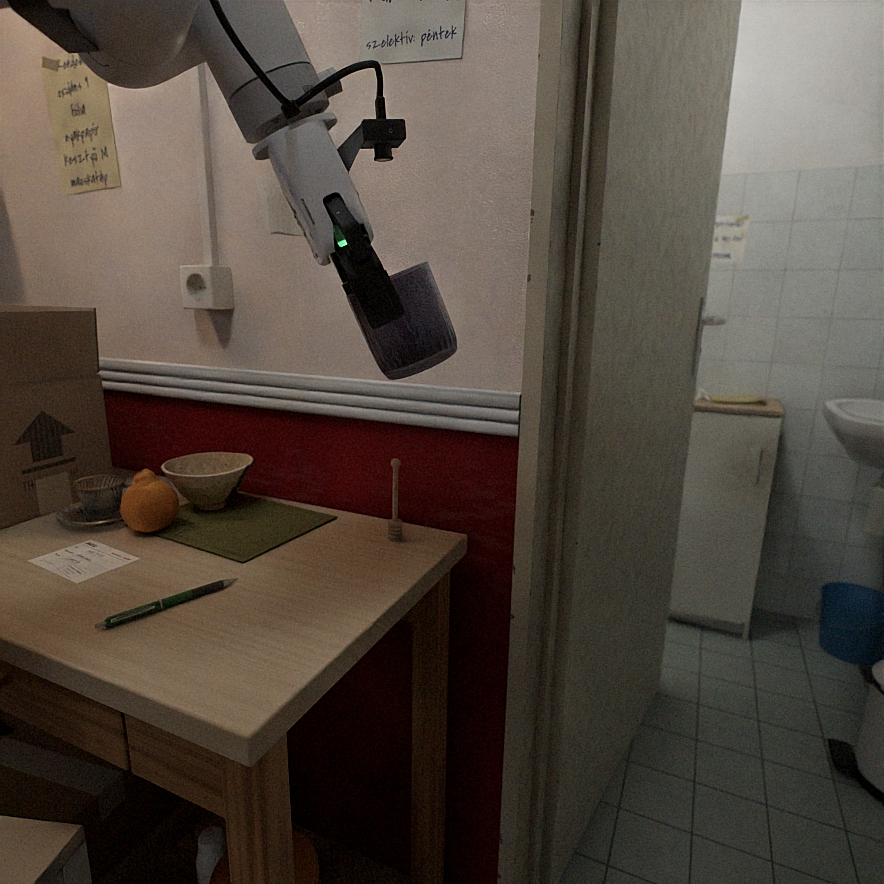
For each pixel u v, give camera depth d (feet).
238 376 3.006
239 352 3.021
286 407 2.919
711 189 4.324
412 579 2.179
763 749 4.840
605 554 3.473
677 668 5.892
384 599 2.031
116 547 2.407
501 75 2.209
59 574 2.165
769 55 5.920
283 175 1.487
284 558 2.334
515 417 2.428
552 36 2.086
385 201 2.510
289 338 2.871
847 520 6.490
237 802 1.591
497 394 2.445
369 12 2.365
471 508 2.648
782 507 6.733
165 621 1.871
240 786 1.571
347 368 2.767
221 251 2.933
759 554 6.118
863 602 6.352
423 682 2.679
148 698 1.523
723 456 6.065
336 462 2.909
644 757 4.732
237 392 3.037
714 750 4.820
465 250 2.409
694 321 4.505
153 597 2.017
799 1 5.735
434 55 2.293
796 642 6.383
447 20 2.245
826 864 3.854
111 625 1.825
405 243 2.513
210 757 1.626
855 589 6.386
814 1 5.688
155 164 2.992
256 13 1.394
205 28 1.407
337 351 2.771
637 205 3.026
